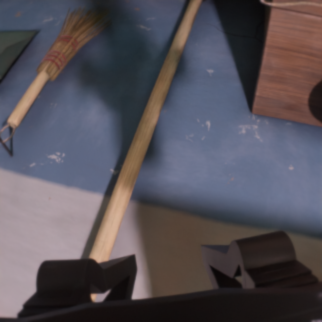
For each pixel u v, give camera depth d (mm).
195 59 570
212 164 441
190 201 412
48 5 768
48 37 667
